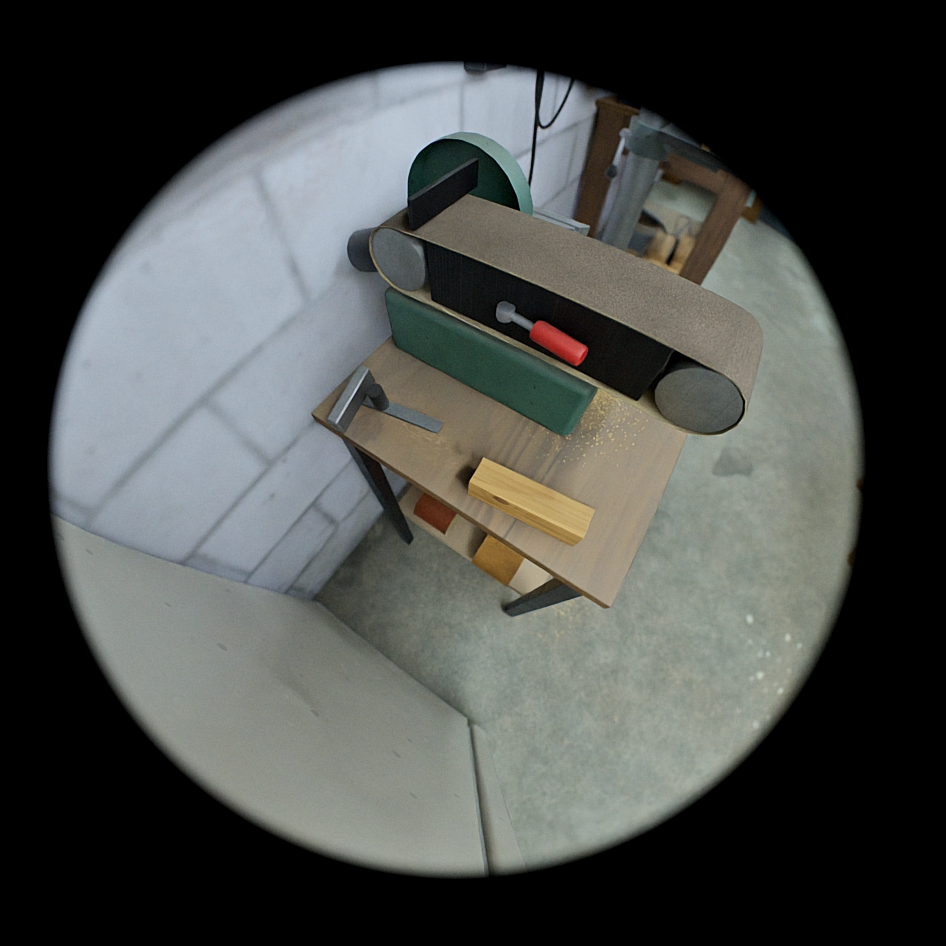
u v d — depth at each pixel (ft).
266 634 1.686
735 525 3.923
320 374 2.010
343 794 0.892
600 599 1.269
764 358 5.066
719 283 5.835
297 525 2.637
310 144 1.194
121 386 1.111
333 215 1.493
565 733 3.081
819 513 3.960
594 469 1.493
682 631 3.446
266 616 1.940
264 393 1.733
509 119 2.062
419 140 1.616
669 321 0.921
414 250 1.146
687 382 0.937
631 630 3.468
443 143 1.264
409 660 3.374
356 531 3.654
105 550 1.132
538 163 2.711
